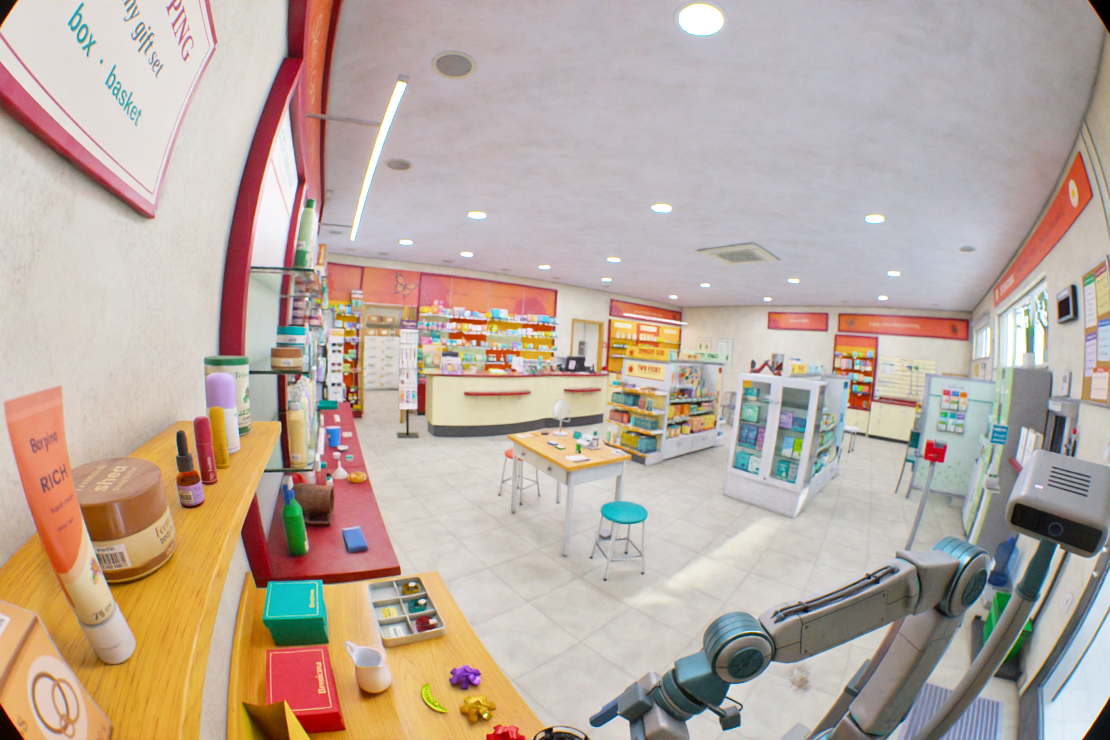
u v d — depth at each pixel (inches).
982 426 85.03
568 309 346.97
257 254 32.81
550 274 297.98
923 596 8.47
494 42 49.84
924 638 8.29
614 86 62.37
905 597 8.99
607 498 141.92
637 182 111.29
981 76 17.67
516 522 117.38
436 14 40.96
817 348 299.60
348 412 107.68
